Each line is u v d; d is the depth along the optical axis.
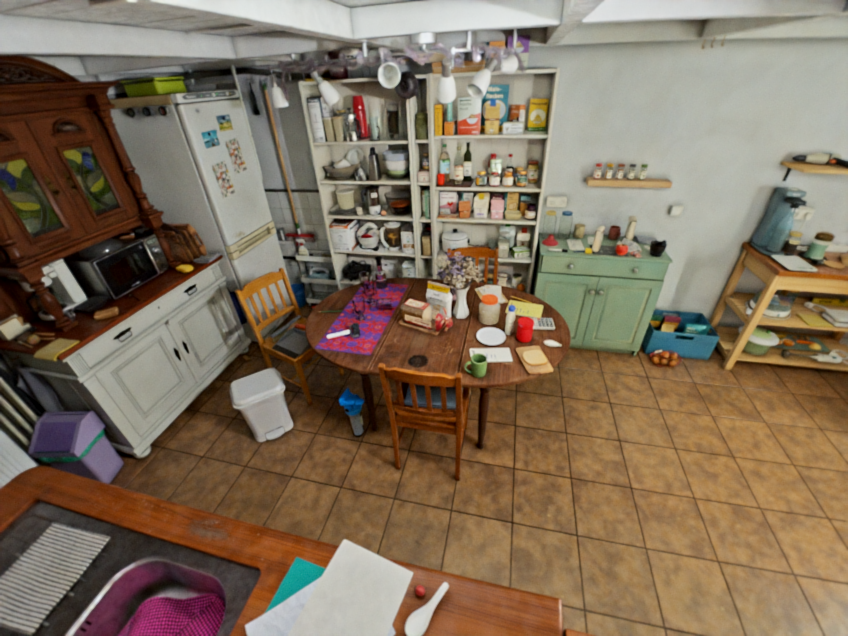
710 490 1.980
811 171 2.130
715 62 2.145
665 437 2.287
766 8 1.120
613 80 2.316
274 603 0.876
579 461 2.178
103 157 2.126
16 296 1.990
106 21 1.285
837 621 1.457
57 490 1.150
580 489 2.030
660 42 2.156
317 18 1.179
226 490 2.115
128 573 0.968
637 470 2.108
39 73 1.762
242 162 2.783
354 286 2.594
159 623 0.959
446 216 2.820
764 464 2.089
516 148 2.651
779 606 1.520
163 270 2.515
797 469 2.049
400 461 2.236
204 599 1.026
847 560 1.644
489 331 2.061
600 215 2.799
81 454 1.980
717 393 2.571
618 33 2.093
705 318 2.950
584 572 1.684
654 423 2.382
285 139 3.037
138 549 1.006
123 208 2.271
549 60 2.337
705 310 3.019
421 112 2.650
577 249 2.640
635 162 2.545
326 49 1.844
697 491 1.980
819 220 2.464
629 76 2.285
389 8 1.358
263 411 2.283
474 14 1.310
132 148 2.461
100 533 1.045
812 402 2.453
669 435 2.299
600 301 2.728
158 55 1.533
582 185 2.711
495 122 2.393
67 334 1.928
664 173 2.540
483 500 2.005
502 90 2.393
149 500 1.114
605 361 2.915
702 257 2.791
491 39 2.252
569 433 2.354
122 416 2.139
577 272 2.644
